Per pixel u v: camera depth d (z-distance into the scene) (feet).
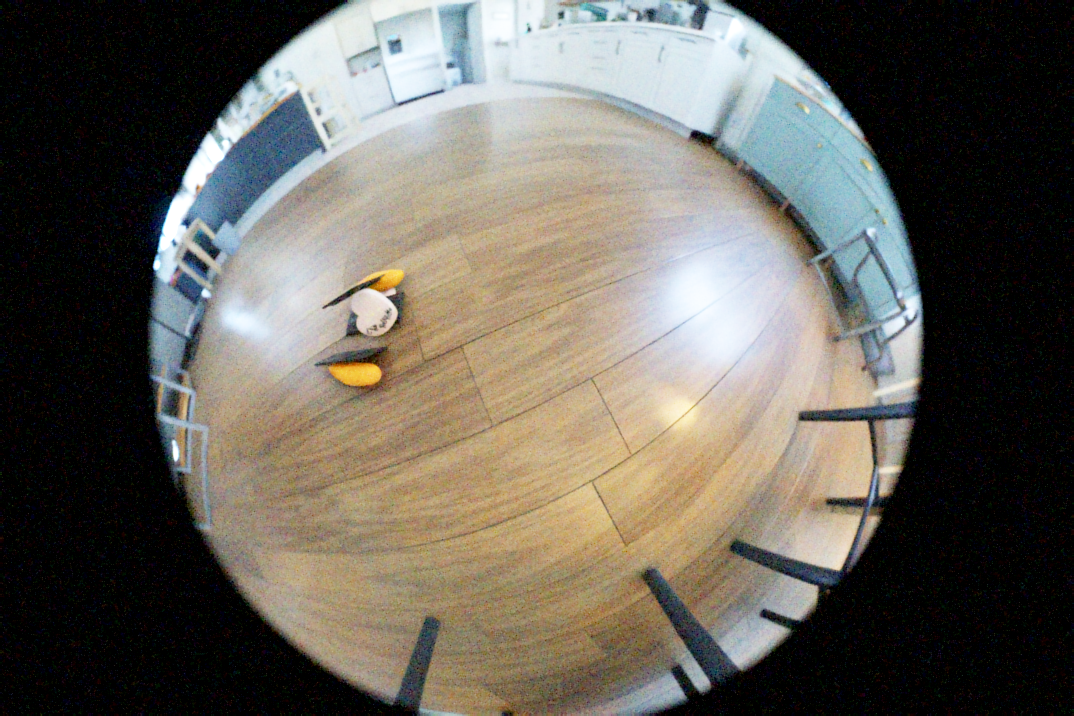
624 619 0.482
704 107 2.261
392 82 4.598
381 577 0.537
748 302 1.202
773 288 1.300
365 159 2.285
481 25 3.732
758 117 1.366
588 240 1.313
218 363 0.850
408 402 0.919
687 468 0.811
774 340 1.086
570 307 1.118
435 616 0.474
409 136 2.547
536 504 0.773
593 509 0.762
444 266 1.216
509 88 5.471
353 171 2.106
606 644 0.400
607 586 0.592
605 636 0.433
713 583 0.497
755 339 1.083
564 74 4.350
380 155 2.244
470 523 0.727
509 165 1.736
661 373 0.993
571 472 0.828
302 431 0.796
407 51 3.251
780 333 1.114
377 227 1.407
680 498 0.755
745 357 1.031
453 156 1.895
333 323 1.068
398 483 0.770
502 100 3.714
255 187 2.300
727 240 1.474
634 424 0.903
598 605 0.543
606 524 0.731
